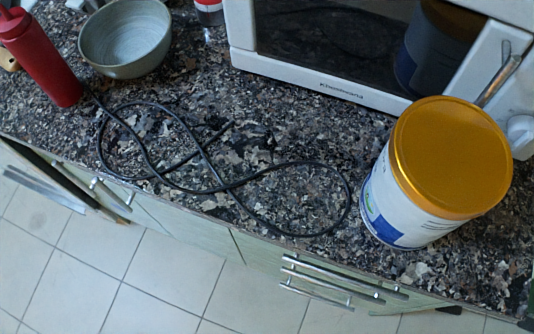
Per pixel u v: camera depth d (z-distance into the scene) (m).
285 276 1.031
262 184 0.489
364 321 1.217
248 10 0.426
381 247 0.451
